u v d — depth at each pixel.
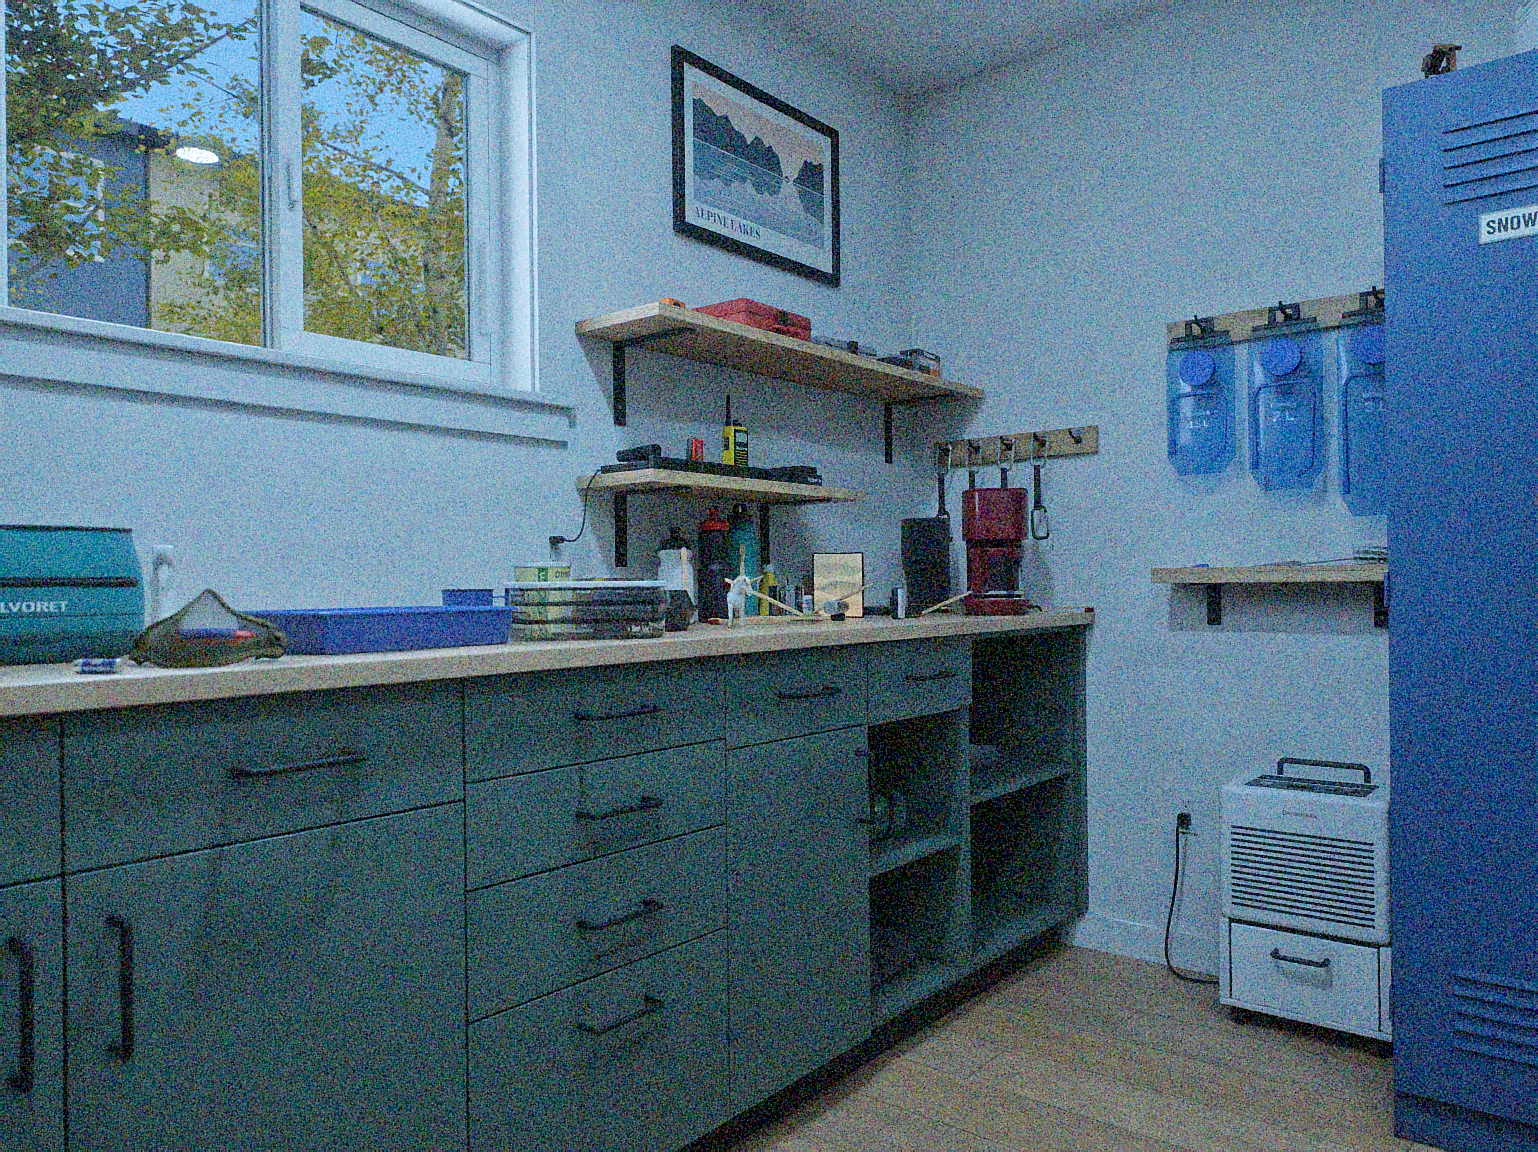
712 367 2.553
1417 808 1.850
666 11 2.445
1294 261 2.560
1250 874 2.339
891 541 3.138
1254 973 2.340
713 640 1.719
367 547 1.868
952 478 3.151
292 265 1.860
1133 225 2.806
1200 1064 2.185
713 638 1.720
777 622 2.235
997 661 2.996
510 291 2.180
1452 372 1.814
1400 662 1.865
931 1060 2.217
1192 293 2.712
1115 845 2.847
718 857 1.760
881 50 2.947
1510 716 1.766
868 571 3.046
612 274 2.311
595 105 2.279
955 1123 1.958
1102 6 2.734
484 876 1.411
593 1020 1.552
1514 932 1.764
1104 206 2.855
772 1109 1.969
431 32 2.077
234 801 1.166
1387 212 1.874
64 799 1.043
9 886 1.012
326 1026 1.243
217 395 1.663
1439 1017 1.832
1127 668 2.823
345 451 1.839
